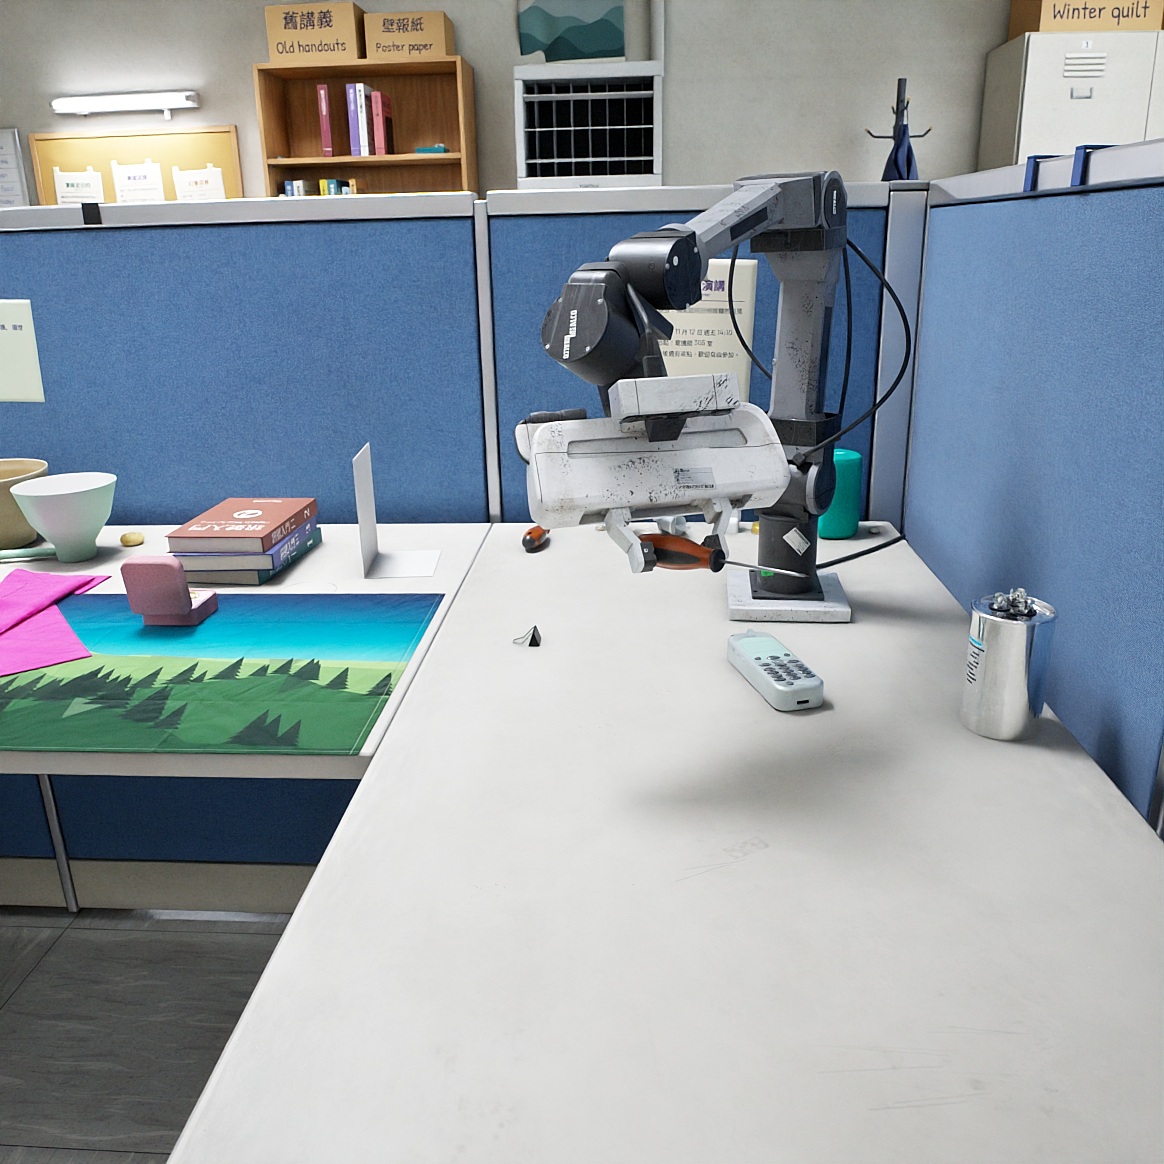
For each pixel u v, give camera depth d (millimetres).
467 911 625
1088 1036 514
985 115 3908
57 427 1504
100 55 4076
